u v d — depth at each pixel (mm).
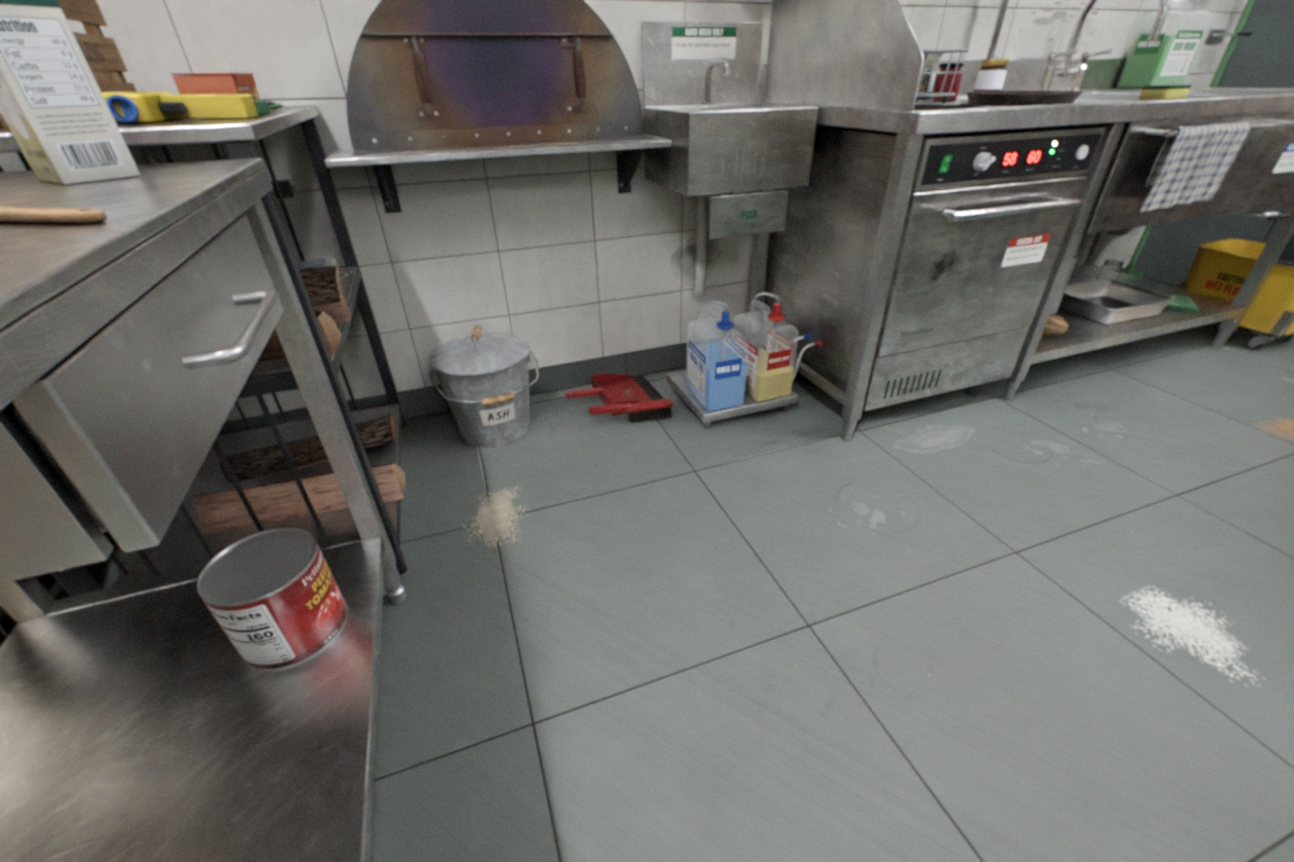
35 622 919
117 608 941
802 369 1819
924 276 1453
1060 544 1305
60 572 995
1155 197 1480
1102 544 1302
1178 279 2575
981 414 1800
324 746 740
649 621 1141
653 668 1050
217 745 743
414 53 1258
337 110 1373
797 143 1481
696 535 1351
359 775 708
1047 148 1381
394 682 1035
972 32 1849
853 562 1268
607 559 1290
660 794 867
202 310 492
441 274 1651
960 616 1138
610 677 1036
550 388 1971
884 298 1437
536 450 1670
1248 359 2099
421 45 1314
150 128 742
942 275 1474
